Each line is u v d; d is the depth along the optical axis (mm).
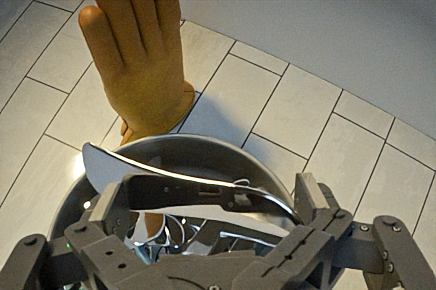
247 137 465
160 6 292
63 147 451
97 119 457
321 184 172
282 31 428
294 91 476
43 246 131
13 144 448
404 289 107
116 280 106
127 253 116
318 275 127
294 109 473
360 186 466
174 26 325
